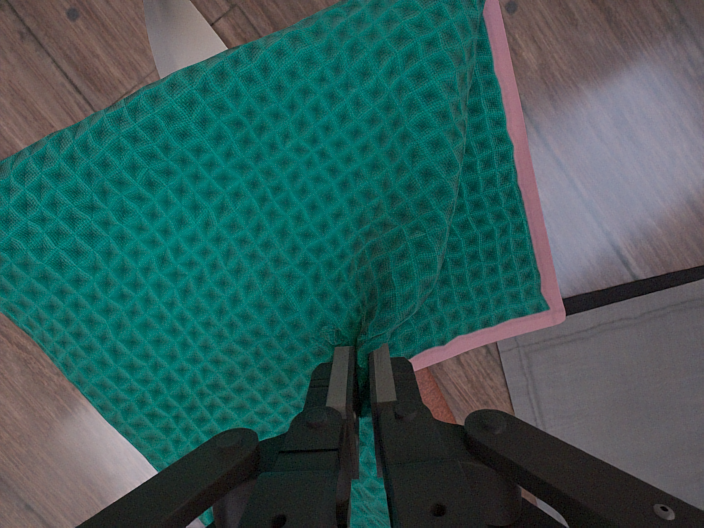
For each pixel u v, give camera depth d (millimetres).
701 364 148
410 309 116
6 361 148
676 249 145
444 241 118
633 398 150
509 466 70
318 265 129
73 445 153
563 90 138
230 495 75
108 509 66
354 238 129
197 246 127
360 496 147
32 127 138
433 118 114
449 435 84
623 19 135
